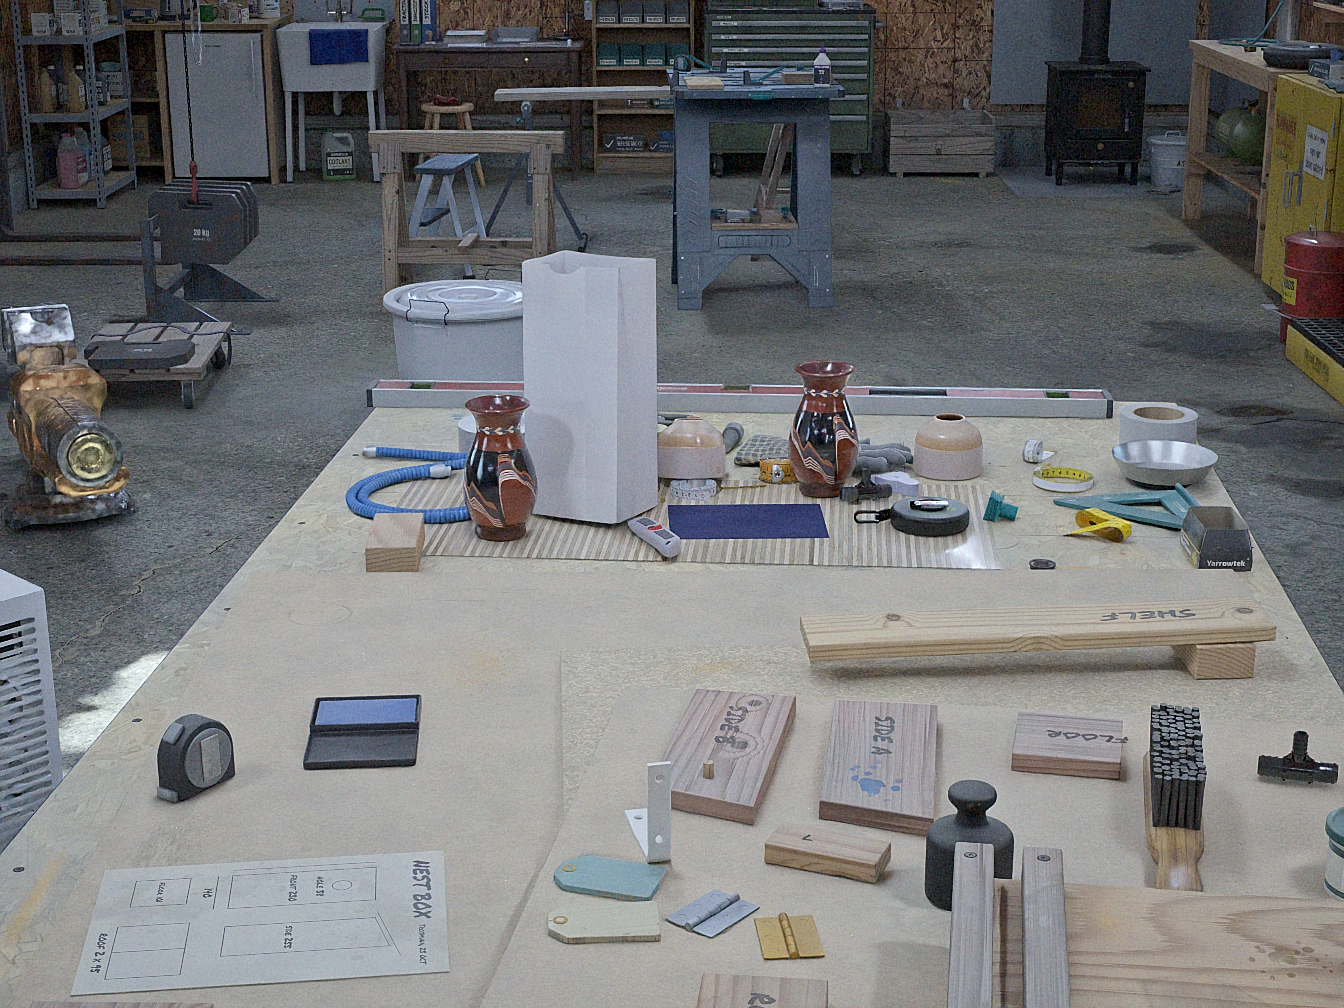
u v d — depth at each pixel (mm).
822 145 8511
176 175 11722
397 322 6058
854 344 7916
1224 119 10153
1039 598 2458
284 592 2484
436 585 2507
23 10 11233
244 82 11559
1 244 9986
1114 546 2676
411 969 1646
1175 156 11441
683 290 8505
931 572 2547
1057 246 9842
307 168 12296
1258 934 1512
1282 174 8551
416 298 6098
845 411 2840
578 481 2742
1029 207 10903
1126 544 2683
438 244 8661
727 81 8416
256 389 7286
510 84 12265
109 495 5862
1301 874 1741
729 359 7689
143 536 5736
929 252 9699
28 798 3813
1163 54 12165
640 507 2785
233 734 2087
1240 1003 1422
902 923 1666
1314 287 7740
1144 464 2984
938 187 11542
